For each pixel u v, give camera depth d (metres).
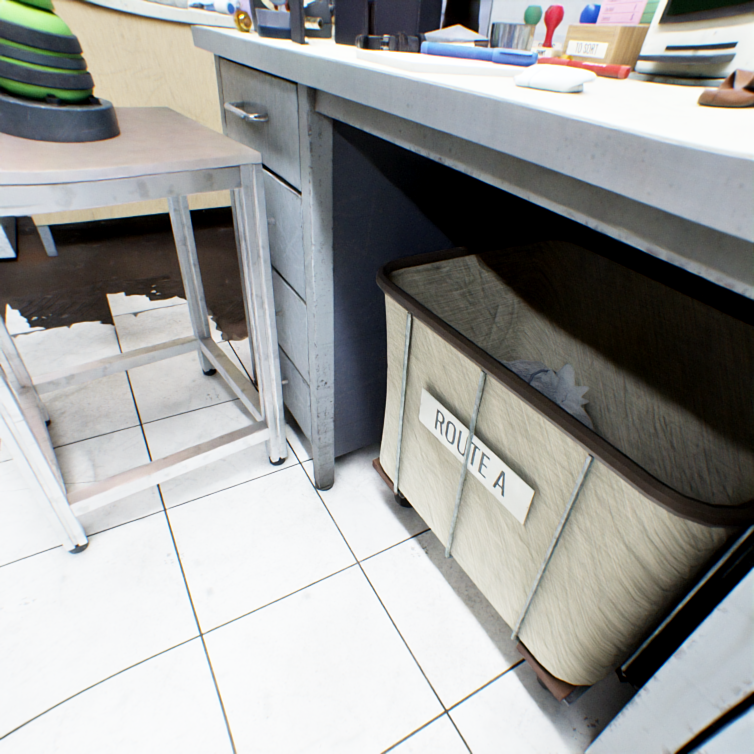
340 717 0.817
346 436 1.135
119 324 1.741
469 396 0.702
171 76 2.000
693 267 0.306
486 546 0.792
